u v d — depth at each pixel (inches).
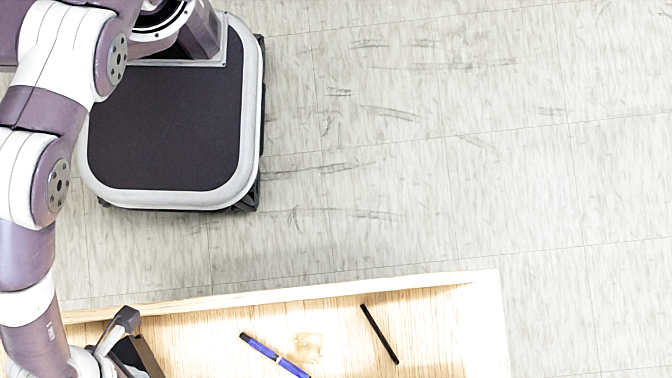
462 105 89.67
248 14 91.74
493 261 88.03
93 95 36.47
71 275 90.12
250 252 89.38
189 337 54.96
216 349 54.81
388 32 90.78
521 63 89.76
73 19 35.74
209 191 80.27
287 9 91.57
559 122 88.99
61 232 90.60
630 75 89.06
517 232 88.17
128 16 38.13
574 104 89.08
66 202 90.87
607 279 87.28
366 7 91.15
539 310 87.34
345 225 89.14
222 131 80.70
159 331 55.10
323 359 54.41
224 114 80.84
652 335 86.54
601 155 88.46
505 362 53.82
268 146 90.31
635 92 88.87
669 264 87.10
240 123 80.68
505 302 87.59
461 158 89.16
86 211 90.67
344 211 89.28
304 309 54.76
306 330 54.63
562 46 89.70
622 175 88.16
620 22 89.62
